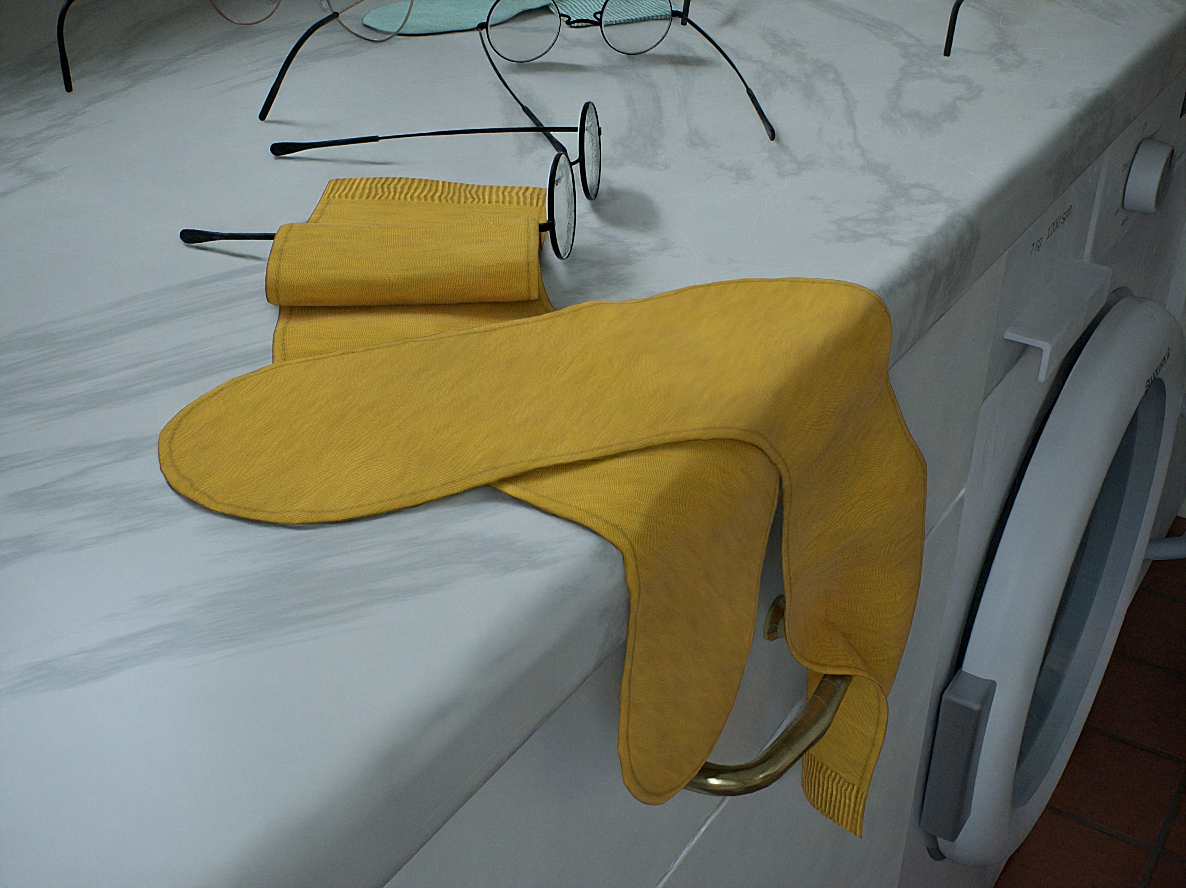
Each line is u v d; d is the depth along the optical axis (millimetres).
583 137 558
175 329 482
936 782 980
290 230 506
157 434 425
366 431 420
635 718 416
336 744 317
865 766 571
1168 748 1659
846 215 575
